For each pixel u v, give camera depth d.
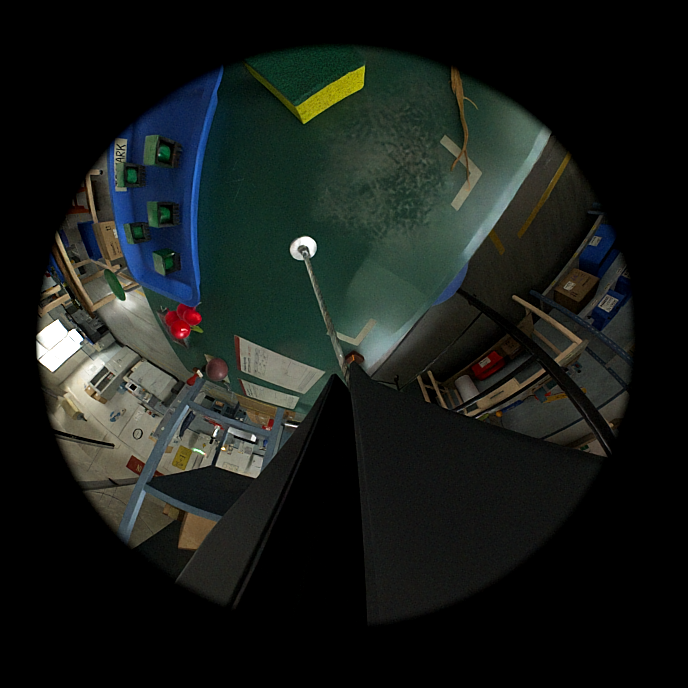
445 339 1.161
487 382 1.157
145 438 1.383
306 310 0.191
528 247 0.447
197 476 0.365
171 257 0.111
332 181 0.088
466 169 0.056
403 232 0.116
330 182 0.088
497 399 0.674
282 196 0.096
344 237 0.126
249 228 0.116
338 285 0.164
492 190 0.059
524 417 0.626
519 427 0.630
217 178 0.071
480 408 0.777
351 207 0.105
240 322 0.211
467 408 1.272
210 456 2.160
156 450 0.199
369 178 0.083
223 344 0.255
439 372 1.547
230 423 0.431
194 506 0.158
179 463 1.590
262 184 0.086
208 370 0.250
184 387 2.635
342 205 0.104
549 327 0.593
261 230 0.119
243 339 0.237
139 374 1.900
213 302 0.184
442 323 1.040
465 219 0.091
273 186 0.088
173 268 0.122
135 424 1.376
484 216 0.082
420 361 1.400
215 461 0.690
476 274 0.713
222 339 0.244
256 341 0.241
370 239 0.125
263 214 0.108
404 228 0.113
